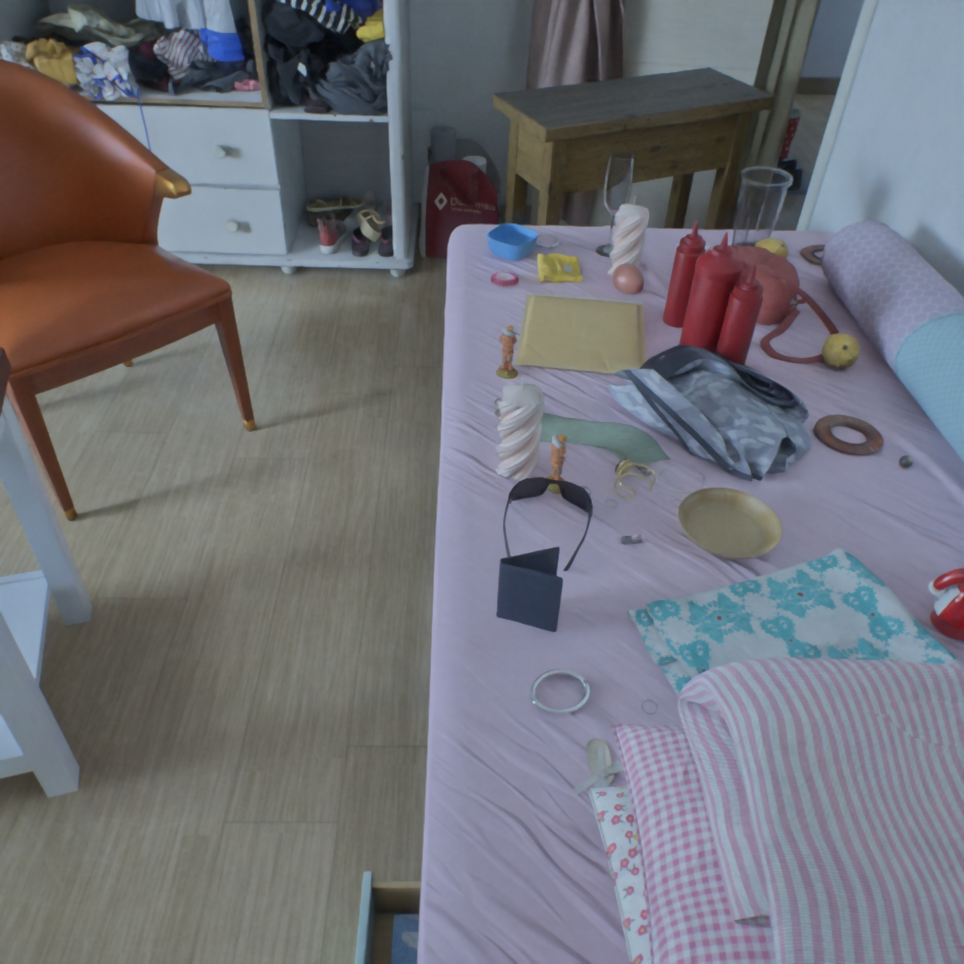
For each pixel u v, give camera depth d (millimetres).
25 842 1438
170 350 2592
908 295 1532
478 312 1708
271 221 2843
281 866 1416
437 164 2888
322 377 2508
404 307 2836
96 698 1651
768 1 2663
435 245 3073
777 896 575
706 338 1546
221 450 2235
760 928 619
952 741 699
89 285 1888
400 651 1755
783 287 1646
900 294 1546
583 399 1487
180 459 2202
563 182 2343
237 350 2143
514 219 2576
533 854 871
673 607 1102
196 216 2832
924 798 660
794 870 586
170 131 2656
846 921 572
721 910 633
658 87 2471
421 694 1677
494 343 1619
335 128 3107
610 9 2737
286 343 2643
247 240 2886
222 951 1317
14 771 1436
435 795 925
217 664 1718
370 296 2885
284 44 2533
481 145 3177
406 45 2762
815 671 710
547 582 1036
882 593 1113
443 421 1446
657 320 1705
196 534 1997
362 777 1540
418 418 2368
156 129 2652
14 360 1746
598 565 1186
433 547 1987
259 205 2807
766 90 2856
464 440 1388
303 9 2450
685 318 1563
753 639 1070
